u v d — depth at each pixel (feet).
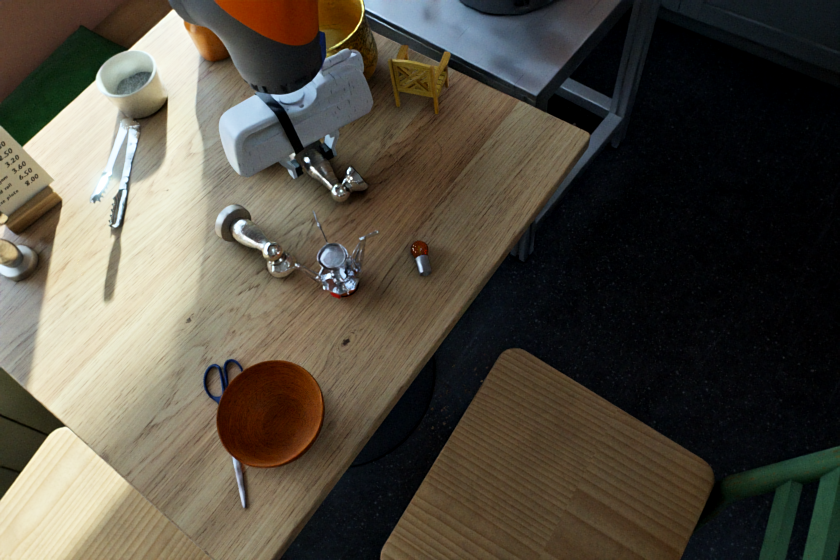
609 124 5.421
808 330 4.971
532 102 3.763
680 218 5.490
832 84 5.864
